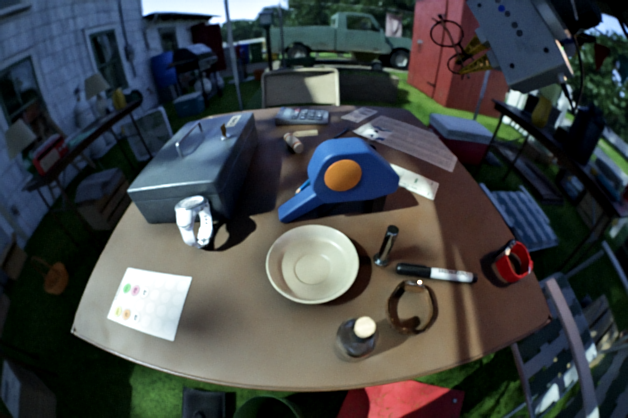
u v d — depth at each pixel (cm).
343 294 27.4
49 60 92.2
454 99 293.2
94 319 21.6
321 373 20.5
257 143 55.3
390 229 25.7
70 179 195.8
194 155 36.3
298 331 24.1
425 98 333.3
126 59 263.0
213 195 32.2
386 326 24.1
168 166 34.4
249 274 29.6
